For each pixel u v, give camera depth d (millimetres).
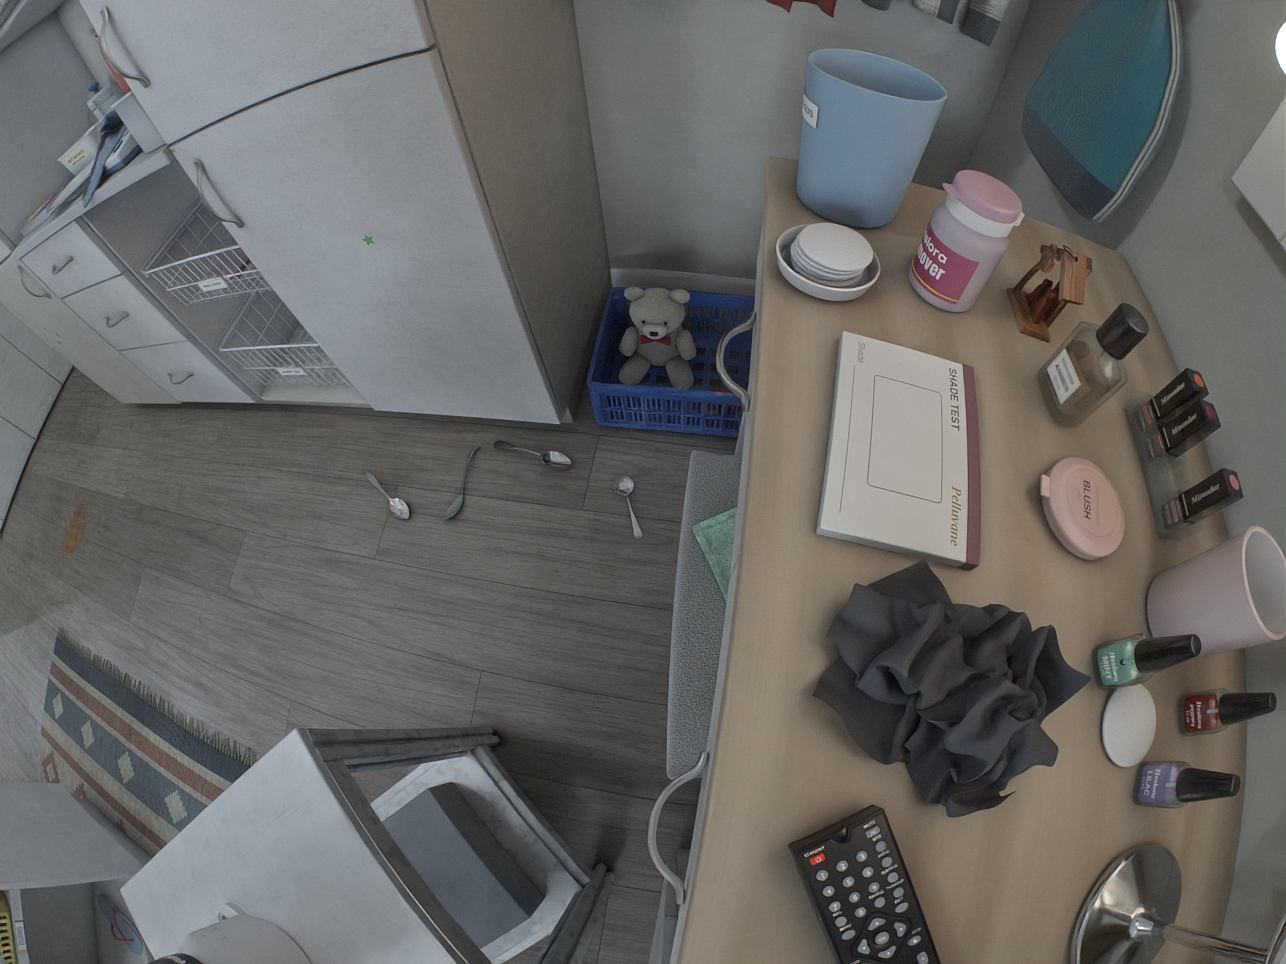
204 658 1008
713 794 239
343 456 1208
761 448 310
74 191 435
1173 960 152
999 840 215
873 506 281
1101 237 441
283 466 1209
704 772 343
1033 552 278
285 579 1086
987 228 272
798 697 255
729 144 901
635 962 767
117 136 398
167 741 912
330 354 933
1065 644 254
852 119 290
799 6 584
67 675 963
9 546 1173
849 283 346
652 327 1056
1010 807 222
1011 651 243
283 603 1062
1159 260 345
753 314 460
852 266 327
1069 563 273
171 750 904
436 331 841
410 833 660
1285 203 146
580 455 1176
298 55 335
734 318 1318
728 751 247
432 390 1037
